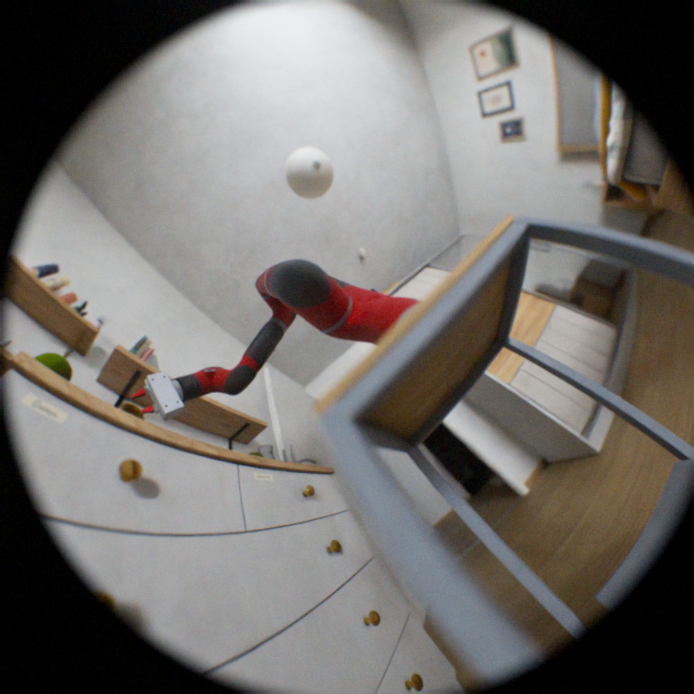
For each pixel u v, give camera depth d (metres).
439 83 1.037
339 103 0.997
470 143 1.462
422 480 2.484
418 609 0.442
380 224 1.918
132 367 0.402
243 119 0.775
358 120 1.162
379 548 0.732
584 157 0.696
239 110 0.717
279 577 0.185
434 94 1.188
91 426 0.114
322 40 0.541
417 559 0.063
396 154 1.530
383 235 2.014
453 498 0.254
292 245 1.557
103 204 0.519
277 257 1.539
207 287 1.312
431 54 0.767
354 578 0.277
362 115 1.144
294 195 1.328
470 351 0.308
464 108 1.145
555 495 0.555
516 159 1.233
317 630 0.128
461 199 2.206
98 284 0.454
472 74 0.768
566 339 0.881
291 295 0.349
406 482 2.563
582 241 0.123
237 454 0.340
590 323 0.828
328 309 0.399
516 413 0.960
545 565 0.277
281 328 0.666
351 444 0.124
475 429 1.310
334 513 0.452
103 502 0.079
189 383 0.414
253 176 1.077
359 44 0.644
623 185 0.225
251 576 0.157
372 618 0.178
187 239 1.044
